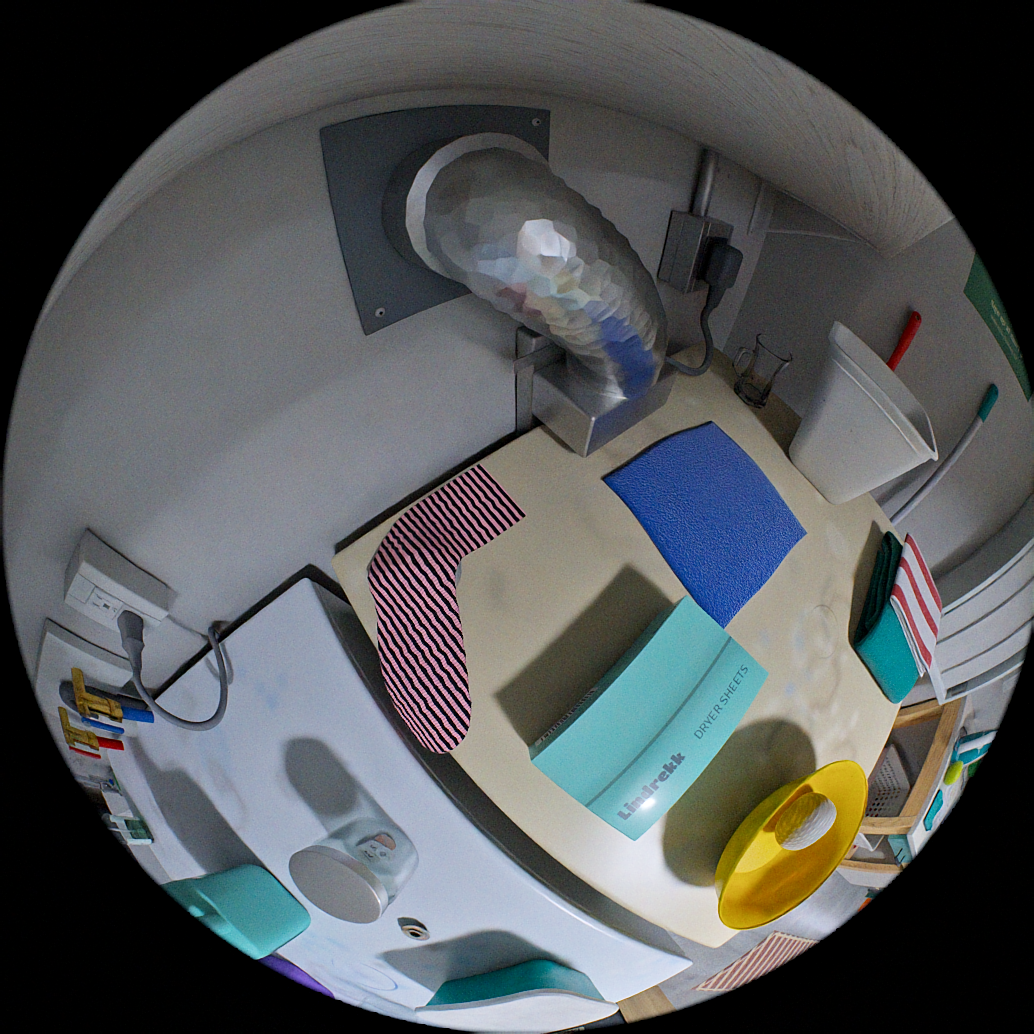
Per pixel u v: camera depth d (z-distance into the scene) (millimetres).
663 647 223
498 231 129
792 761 205
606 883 162
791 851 130
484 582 310
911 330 250
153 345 96
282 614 284
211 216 71
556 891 168
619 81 59
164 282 76
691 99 57
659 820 196
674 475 367
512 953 106
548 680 268
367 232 152
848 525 343
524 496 355
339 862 104
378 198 136
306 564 346
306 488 280
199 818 127
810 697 238
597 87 77
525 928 131
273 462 235
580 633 288
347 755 223
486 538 327
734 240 397
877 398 207
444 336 269
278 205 99
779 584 306
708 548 324
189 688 221
